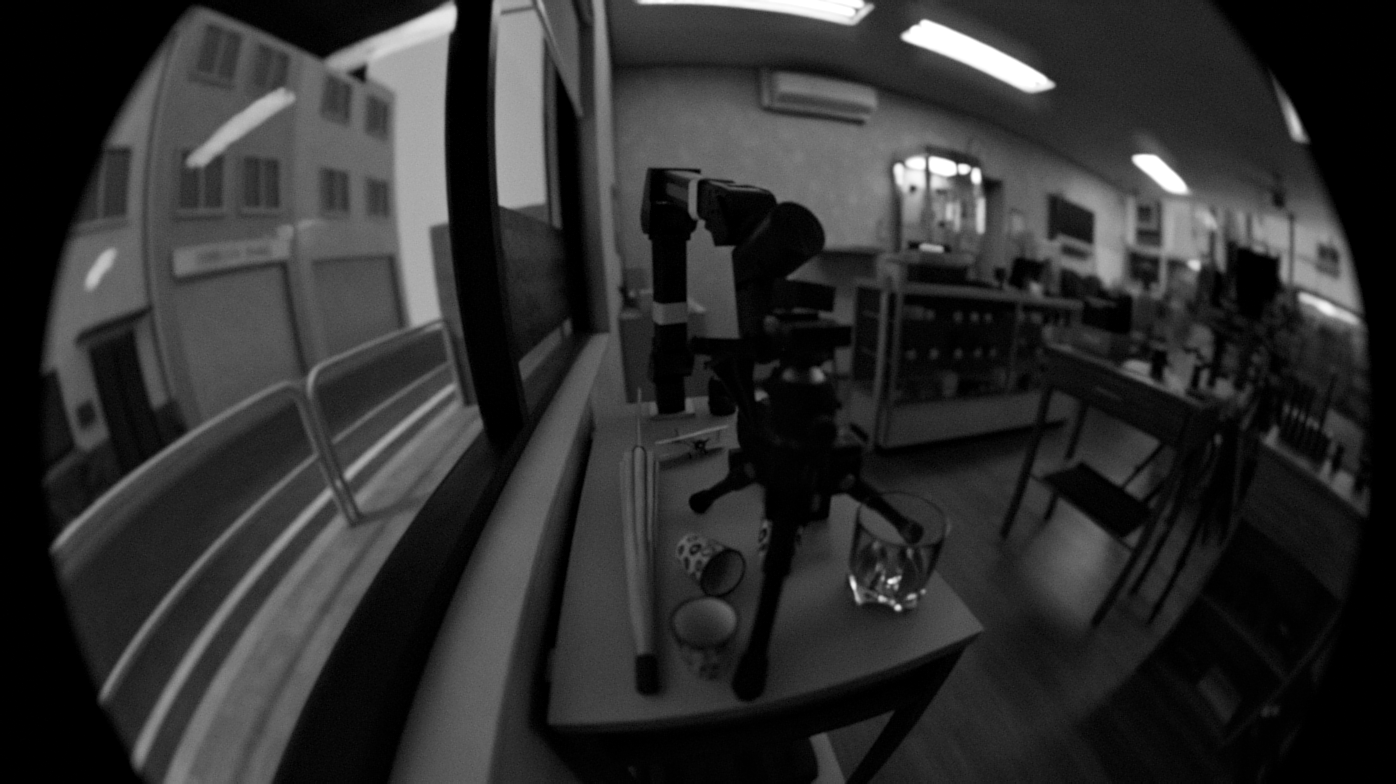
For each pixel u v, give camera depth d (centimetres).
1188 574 83.9
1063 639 85.5
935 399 201.3
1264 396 69.8
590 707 25.7
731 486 41.5
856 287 208.1
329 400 440.6
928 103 245.8
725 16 154.9
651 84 221.9
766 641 27.1
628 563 38.5
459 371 308.7
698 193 46.0
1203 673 43.1
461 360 305.5
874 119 250.2
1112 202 298.7
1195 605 60.9
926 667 33.2
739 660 27.4
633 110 228.8
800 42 182.6
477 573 33.8
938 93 225.8
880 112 247.8
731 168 256.7
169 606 39.8
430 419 331.0
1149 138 144.6
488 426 59.4
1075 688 68.9
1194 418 54.8
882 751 40.1
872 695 34.3
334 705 15.7
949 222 268.3
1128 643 73.2
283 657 78.2
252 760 38.9
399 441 286.1
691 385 220.0
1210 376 58.8
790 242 34.1
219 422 76.8
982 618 102.7
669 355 73.2
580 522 48.6
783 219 34.2
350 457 259.5
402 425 320.8
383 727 16.1
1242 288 48.4
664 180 54.8
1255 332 46.1
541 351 315.7
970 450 206.4
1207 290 69.8
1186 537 101.7
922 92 231.2
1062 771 49.3
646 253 273.4
